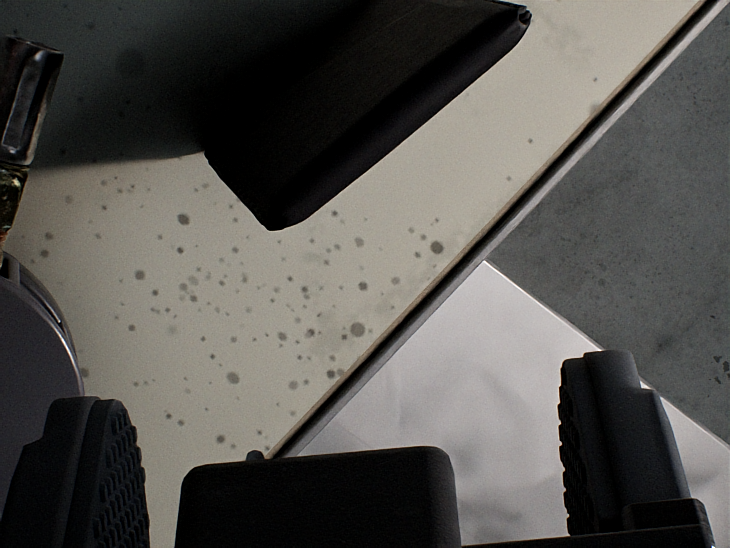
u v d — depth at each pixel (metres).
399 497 0.198
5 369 0.417
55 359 0.419
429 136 0.467
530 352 0.658
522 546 0.222
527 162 0.474
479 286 0.648
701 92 1.451
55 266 0.452
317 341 0.472
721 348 1.506
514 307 0.653
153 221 0.455
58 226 0.450
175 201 0.455
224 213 0.459
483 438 0.662
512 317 0.654
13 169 0.413
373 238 0.469
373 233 0.469
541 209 1.442
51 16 0.438
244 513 0.198
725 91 1.456
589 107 0.475
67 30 0.440
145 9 0.443
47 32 0.439
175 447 0.470
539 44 0.468
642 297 1.479
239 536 0.195
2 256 0.418
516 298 0.652
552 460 0.670
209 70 0.450
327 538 0.193
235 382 0.470
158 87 0.448
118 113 0.447
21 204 0.447
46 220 0.449
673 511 0.233
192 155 0.454
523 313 0.654
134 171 0.451
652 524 0.232
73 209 0.450
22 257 0.450
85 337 0.458
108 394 0.462
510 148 0.473
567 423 0.269
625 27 0.472
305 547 0.192
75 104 0.444
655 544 0.220
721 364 1.510
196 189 0.456
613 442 0.250
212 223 0.459
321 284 0.469
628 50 0.474
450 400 0.655
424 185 0.469
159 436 0.468
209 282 0.462
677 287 1.485
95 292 0.456
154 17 0.444
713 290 1.493
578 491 0.258
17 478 0.257
